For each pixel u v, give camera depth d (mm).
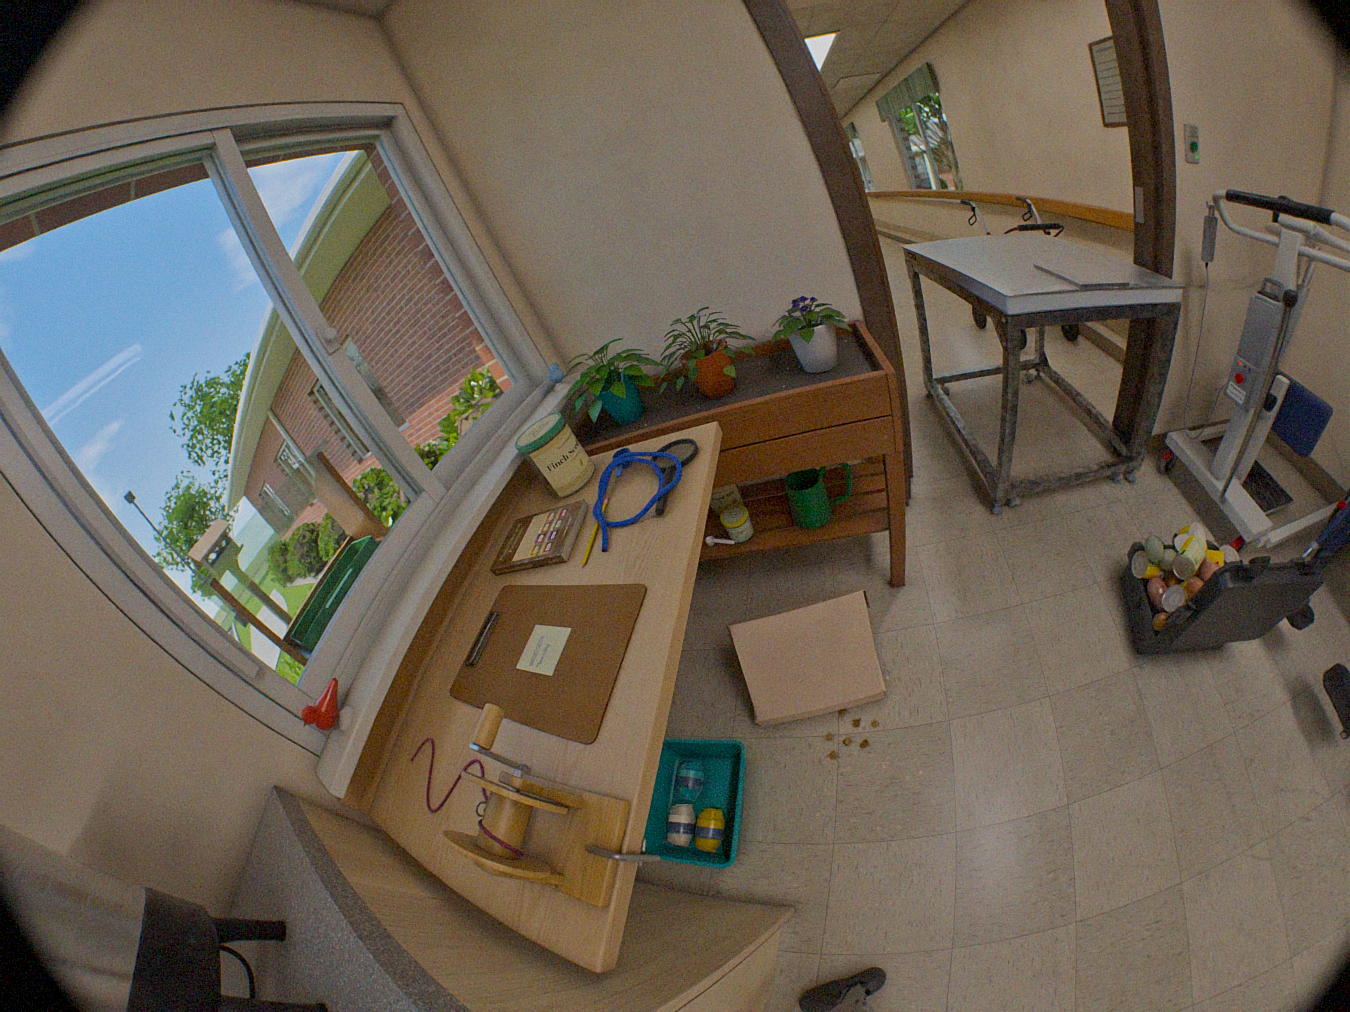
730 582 1440
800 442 839
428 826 332
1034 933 274
